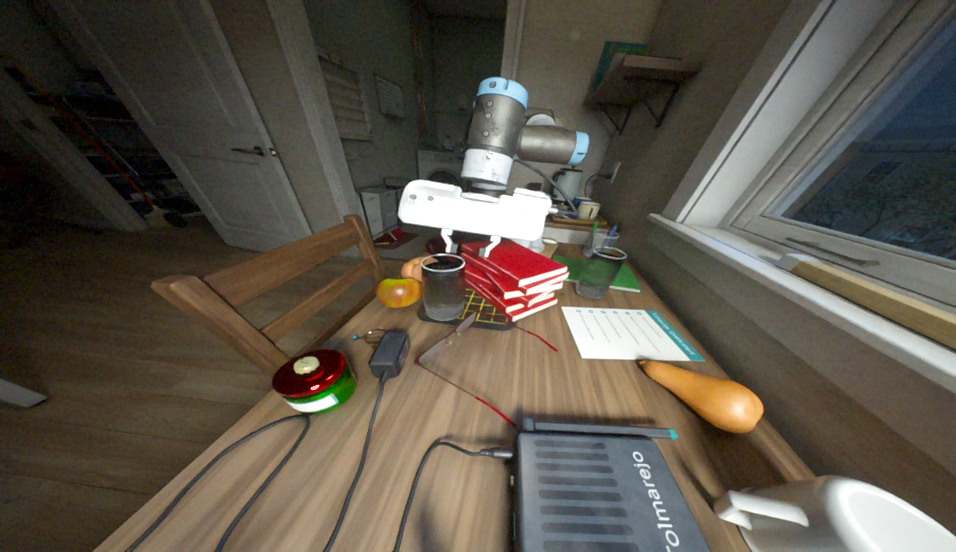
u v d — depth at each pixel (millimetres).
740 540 197
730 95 493
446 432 251
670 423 282
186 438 735
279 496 196
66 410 774
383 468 219
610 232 671
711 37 592
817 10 343
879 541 145
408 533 184
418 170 3251
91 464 662
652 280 632
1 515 566
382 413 263
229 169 1418
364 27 1875
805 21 354
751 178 485
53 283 1325
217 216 1721
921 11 311
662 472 212
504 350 362
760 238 450
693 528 180
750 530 196
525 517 178
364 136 2042
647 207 734
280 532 179
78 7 1058
